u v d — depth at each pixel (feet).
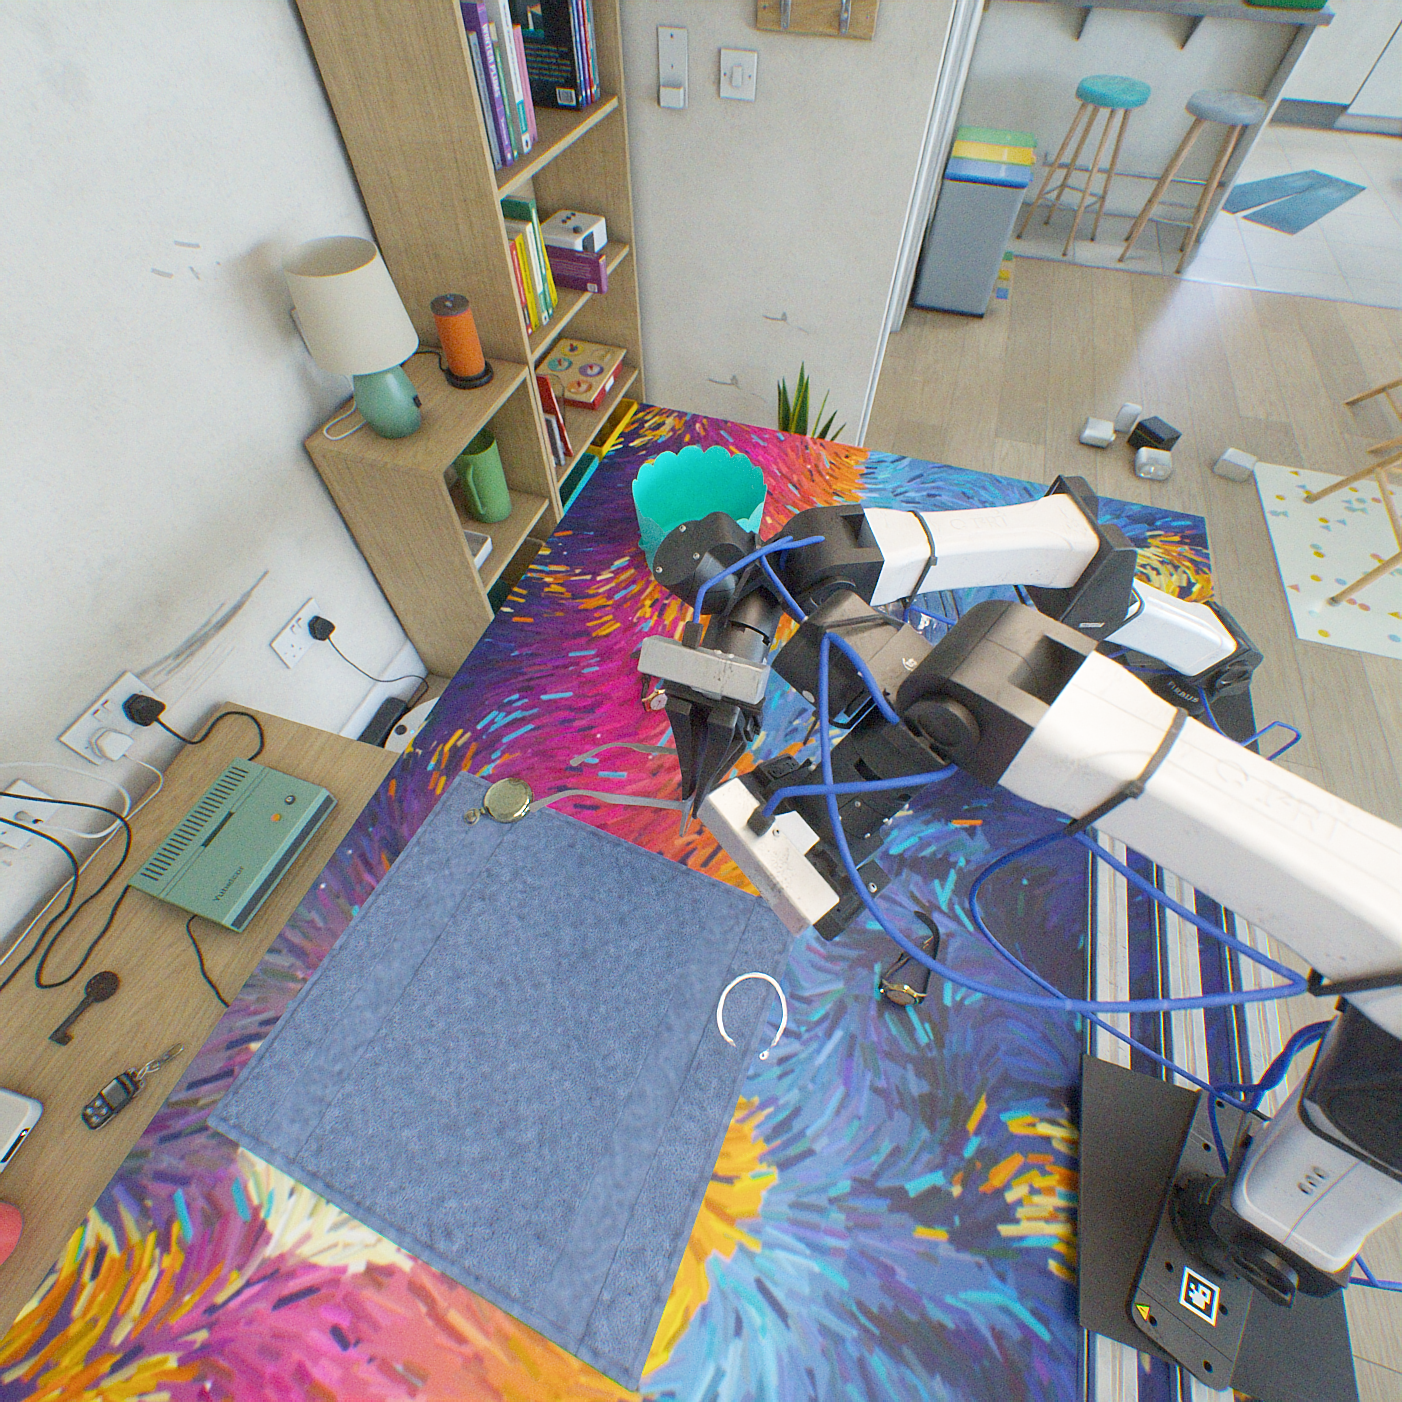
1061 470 8.487
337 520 5.042
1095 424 8.721
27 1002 3.377
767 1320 1.775
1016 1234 1.880
